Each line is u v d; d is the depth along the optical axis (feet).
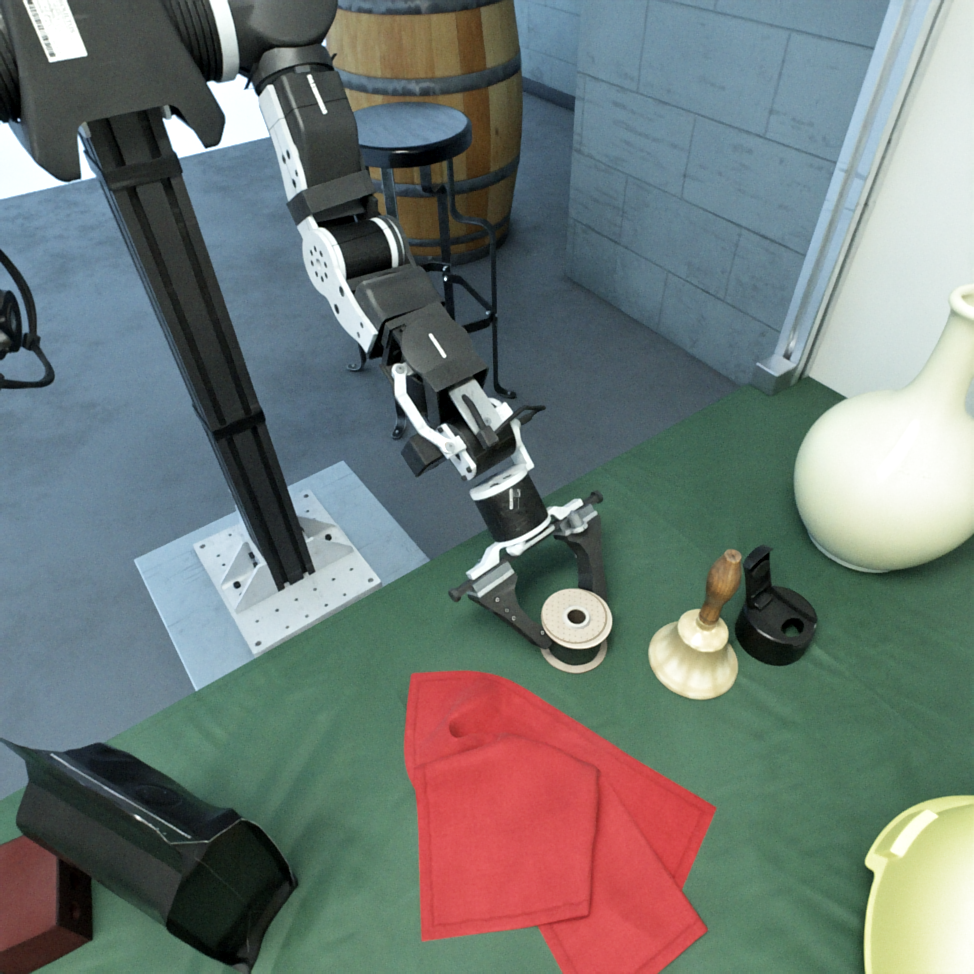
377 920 1.663
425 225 8.191
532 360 7.236
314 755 1.949
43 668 4.798
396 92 7.116
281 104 1.939
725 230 6.210
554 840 1.730
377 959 1.608
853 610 2.250
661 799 1.842
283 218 9.758
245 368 2.481
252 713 2.042
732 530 2.499
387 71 7.021
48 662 4.830
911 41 2.138
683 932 1.607
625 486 2.666
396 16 6.721
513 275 8.495
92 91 1.694
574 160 7.465
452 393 1.910
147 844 1.233
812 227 5.501
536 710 2.026
